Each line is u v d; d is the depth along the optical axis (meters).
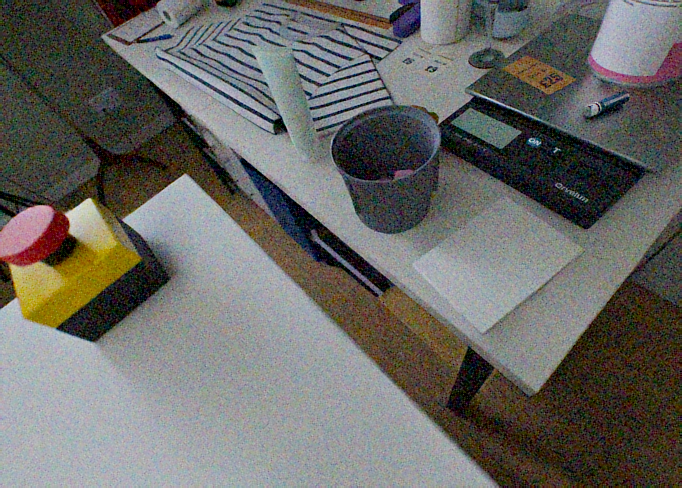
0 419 0.226
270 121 0.552
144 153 2.020
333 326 0.211
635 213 0.369
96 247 0.218
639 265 0.987
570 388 0.926
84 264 0.212
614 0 0.380
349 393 0.187
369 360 0.195
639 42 0.372
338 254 1.080
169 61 0.752
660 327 0.958
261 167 0.549
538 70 0.461
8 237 0.203
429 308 0.369
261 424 0.189
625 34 0.378
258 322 0.224
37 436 0.213
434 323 0.907
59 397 0.225
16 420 0.223
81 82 1.740
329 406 0.186
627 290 1.030
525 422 0.906
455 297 0.354
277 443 0.182
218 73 0.683
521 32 0.595
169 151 1.974
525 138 0.416
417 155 0.419
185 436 0.194
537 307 0.338
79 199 1.907
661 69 0.384
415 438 0.169
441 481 0.158
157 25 0.999
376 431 0.175
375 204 0.371
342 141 0.390
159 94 1.195
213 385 0.207
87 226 0.232
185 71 0.707
